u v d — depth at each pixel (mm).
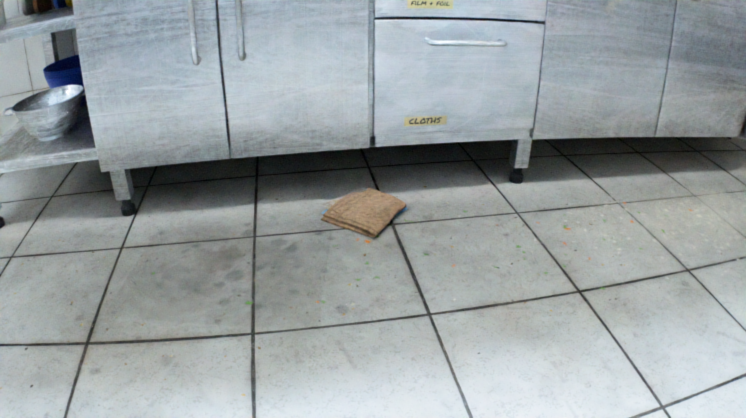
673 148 1558
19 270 939
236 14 899
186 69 974
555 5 1033
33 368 705
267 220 1129
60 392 670
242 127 1061
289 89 1038
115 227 1099
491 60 1080
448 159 1419
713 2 1075
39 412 630
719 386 670
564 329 818
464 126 1151
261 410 679
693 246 1030
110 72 941
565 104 1165
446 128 1146
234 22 946
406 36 1023
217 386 713
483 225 1113
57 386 680
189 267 972
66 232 1077
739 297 860
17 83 1494
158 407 669
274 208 1176
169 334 805
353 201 1151
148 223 1115
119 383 702
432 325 837
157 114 1009
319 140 1108
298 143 1103
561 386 709
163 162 1065
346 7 971
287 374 740
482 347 789
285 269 972
